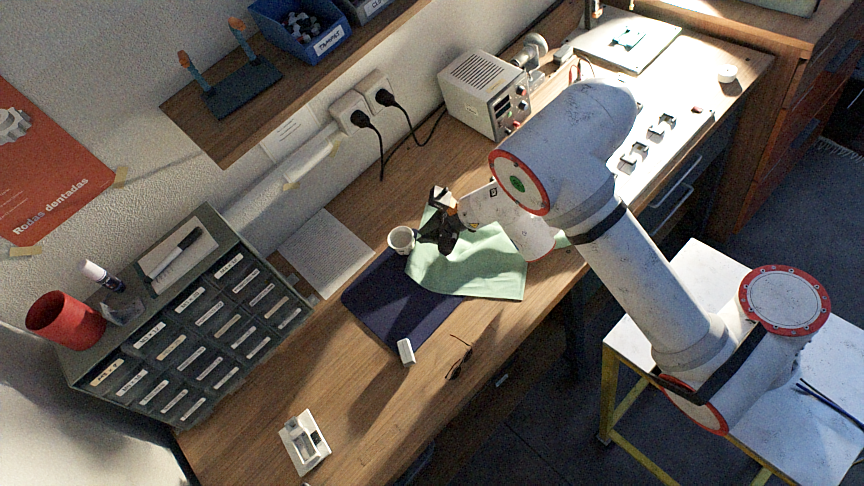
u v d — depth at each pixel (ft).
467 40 4.883
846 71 5.705
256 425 3.710
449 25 4.629
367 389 3.643
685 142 4.022
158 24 3.051
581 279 4.162
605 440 5.435
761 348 2.448
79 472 2.741
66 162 3.079
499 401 5.643
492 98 4.190
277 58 3.220
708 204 5.911
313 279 4.282
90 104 3.024
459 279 3.922
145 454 3.443
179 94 3.282
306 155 4.269
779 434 2.817
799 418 2.833
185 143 3.533
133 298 3.197
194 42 3.238
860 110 6.911
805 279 2.548
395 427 3.448
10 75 2.704
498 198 3.446
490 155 2.403
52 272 3.371
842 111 6.853
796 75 4.380
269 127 2.917
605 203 2.307
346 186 4.786
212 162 3.742
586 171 2.256
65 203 3.193
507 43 5.302
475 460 5.992
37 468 2.507
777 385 2.890
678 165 4.026
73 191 3.188
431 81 4.837
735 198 5.911
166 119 3.364
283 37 3.075
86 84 2.958
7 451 2.433
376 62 4.286
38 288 3.362
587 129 2.262
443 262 3.943
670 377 2.516
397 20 3.139
